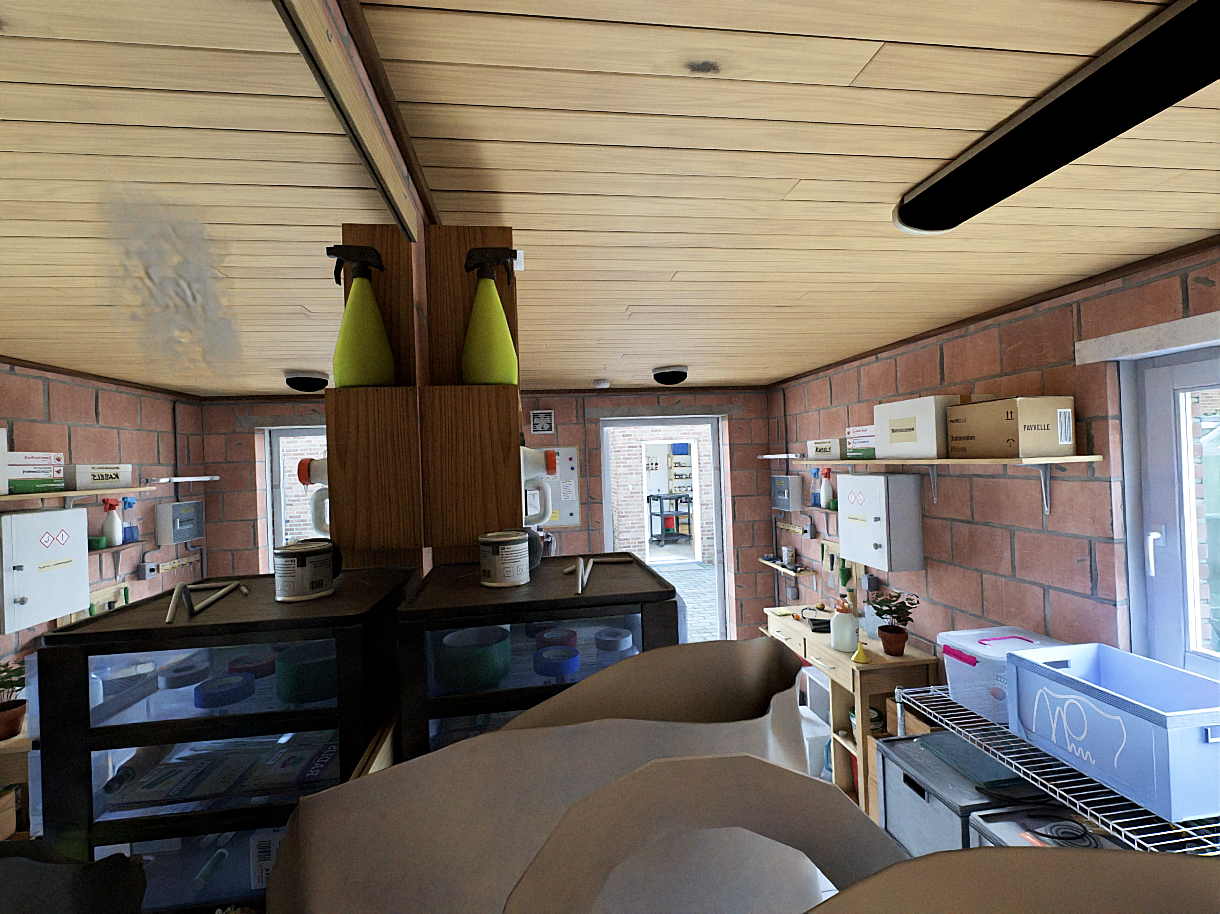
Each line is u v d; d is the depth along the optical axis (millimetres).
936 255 1511
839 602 2683
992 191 991
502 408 954
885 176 1064
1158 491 1676
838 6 654
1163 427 1656
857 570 3080
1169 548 1652
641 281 1638
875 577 2915
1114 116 777
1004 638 1937
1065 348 1859
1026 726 1675
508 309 1066
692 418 4352
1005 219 1289
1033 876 122
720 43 705
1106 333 1727
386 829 212
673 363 3077
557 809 231
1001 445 1839
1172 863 115
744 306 1955
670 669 292
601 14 652
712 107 835
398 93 777
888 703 2388
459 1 626
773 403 4099
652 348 2637
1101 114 776
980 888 124
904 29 694
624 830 146
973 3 657
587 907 139
